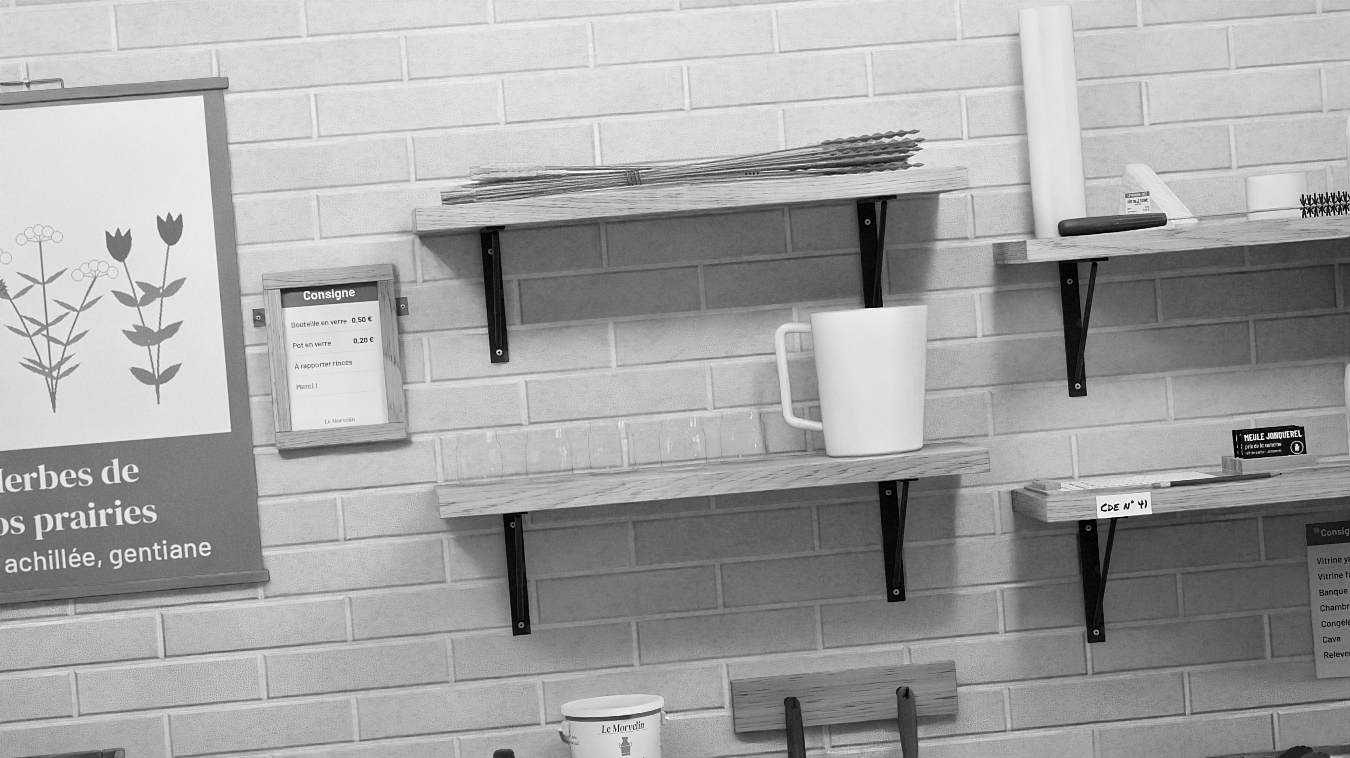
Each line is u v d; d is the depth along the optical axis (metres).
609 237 4.520
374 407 4.488
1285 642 4.619
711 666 4.546
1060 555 4.587
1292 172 4.605
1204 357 4.599
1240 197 4.599
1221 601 4.609
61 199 4.444
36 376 4.447
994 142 4.566
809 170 4.426
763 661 4.553
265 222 4.477
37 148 4.440
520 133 4.506
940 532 4.571
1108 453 4.590
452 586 4.511
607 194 4.298
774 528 4.550
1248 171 4.599
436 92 4.494
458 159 4.499
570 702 4.463
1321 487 4.383
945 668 4.560
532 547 4.520
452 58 4.495
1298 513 4.617
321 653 4.497
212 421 4.469
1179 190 4.591
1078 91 4.575
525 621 4.517
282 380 4.464
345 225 4.487
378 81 4.487
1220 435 4.604
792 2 4.536
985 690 4.582
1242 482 4.377
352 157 4.486
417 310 4.499
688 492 4.317
